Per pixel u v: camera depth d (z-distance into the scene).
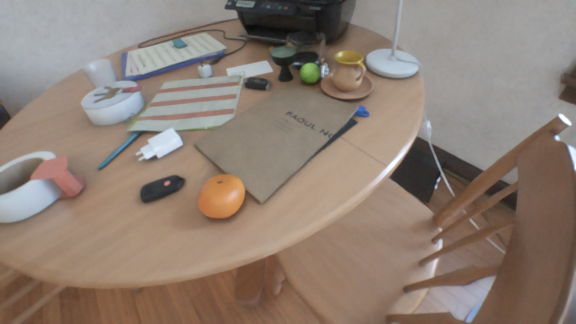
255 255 0.318
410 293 0.499
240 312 0.774
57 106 0.570
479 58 1.008
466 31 1.006
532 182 0.374
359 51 0.884
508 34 0.899
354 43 0.945
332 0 0.801
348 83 0.627
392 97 0.646
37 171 0.347
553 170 0.348
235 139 0.493
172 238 0.326
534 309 0.203
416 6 1.118
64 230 0.321
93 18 0.837
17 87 0.737
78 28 0.813
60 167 0.355
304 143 0.491
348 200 0.393
